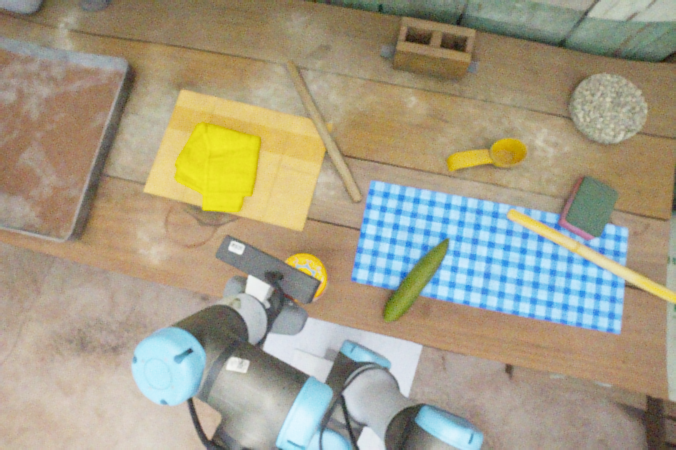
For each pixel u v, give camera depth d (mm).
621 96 686
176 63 762
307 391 319
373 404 519
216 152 698
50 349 1461
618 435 1332
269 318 452
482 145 705
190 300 1481
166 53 768
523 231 669
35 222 704
